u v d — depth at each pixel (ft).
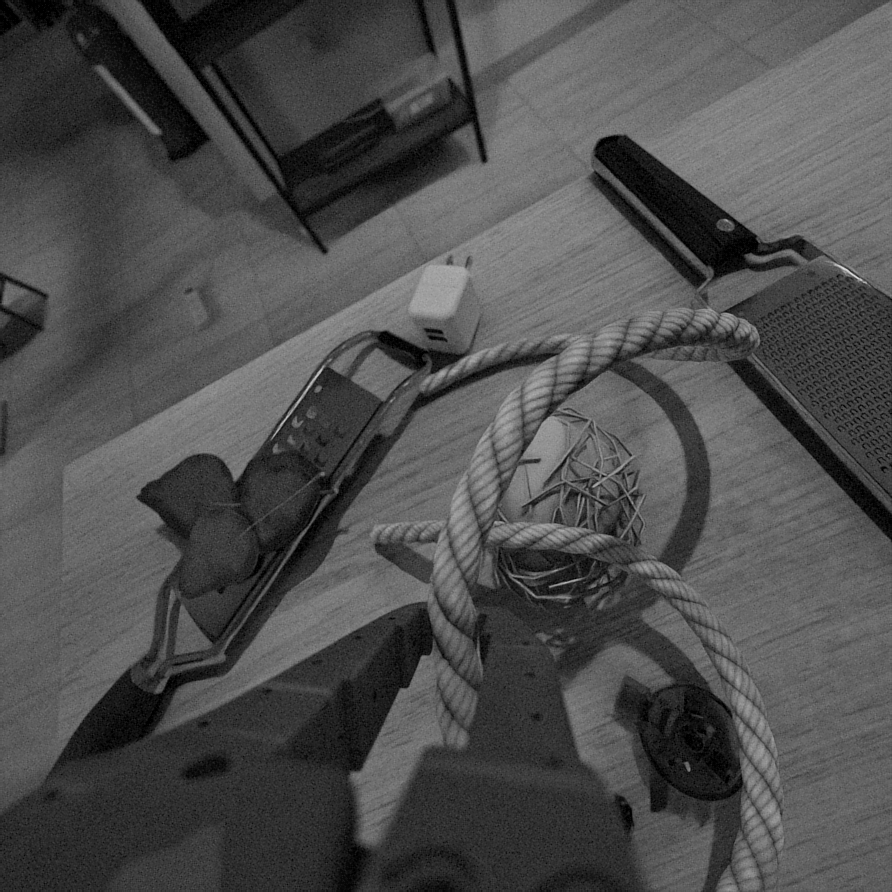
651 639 0.664
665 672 0.645
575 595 0.614
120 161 7.882
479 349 0.927
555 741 0.188
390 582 0.807
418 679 0.736
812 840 0.549
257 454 0.904
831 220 0.812
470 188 5.229
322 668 0.256
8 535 5.363
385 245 5.291
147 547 0.991
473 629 0.326
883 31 0.921
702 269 0.813
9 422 6.136
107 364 5.991
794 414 0.696
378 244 5.331
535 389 0.338
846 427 0.653
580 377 0.351
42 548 5.134
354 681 0.246
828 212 0.819
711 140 0.947
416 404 0.924
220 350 5.461
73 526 1.077
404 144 4.916
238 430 1.036
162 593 0.870
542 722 0.201
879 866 0.528
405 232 5.274
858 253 0.778
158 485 0.922
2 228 8.206
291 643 0.820
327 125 5.461
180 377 5.495
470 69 5.541
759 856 0.429
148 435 1.114
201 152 7.233
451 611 0.316
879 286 0.707
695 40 5.038
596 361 0.354
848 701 0.582
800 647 0.613
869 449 0.635
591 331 0.870
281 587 0.865
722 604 0.655
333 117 5.413
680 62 4.989
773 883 0.417
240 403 1.064
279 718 0.212
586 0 5.411
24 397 6.243
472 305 0.887
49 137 9.022
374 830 0.680
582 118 5.117
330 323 1.072
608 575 0.614
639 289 0.872
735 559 0.670
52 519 5.254
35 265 7.431
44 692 4.440
